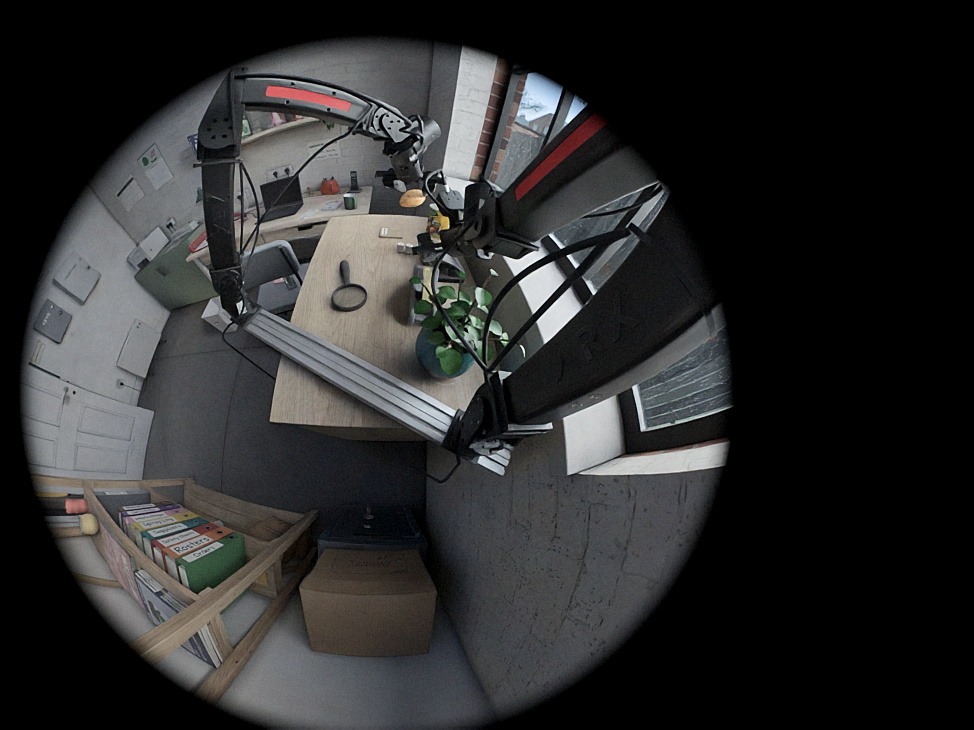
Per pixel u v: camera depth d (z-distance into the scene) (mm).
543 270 302
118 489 665
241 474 1083
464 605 345
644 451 126
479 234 161
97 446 518
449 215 214
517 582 208
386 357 360
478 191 157
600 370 58
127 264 756
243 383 1292
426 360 290
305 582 334
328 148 680
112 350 852
